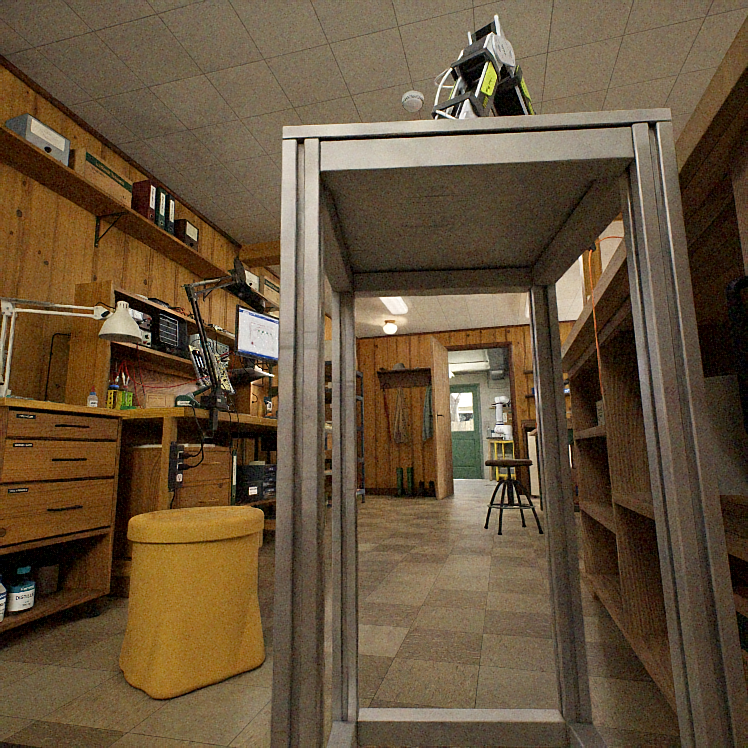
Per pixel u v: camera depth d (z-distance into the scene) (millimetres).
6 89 2113
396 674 1206
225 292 3707
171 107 2393
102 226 2575
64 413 1670
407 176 508
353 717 749
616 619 1247
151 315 2433
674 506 430
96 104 2369
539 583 2014
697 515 433
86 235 2470
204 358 2055
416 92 2307
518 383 6437
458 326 6583
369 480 6753
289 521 440
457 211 659
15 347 2078
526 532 3292
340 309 861
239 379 3078
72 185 2254
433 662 1271
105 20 1923
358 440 6883
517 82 918
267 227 3647
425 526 3636
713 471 432
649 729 958
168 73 2185
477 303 5586
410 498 5952
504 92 967
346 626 772
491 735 739
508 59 883
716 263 805
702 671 406
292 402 458
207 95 2318
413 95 2305
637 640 1101
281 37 2007
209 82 2239
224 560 1215
